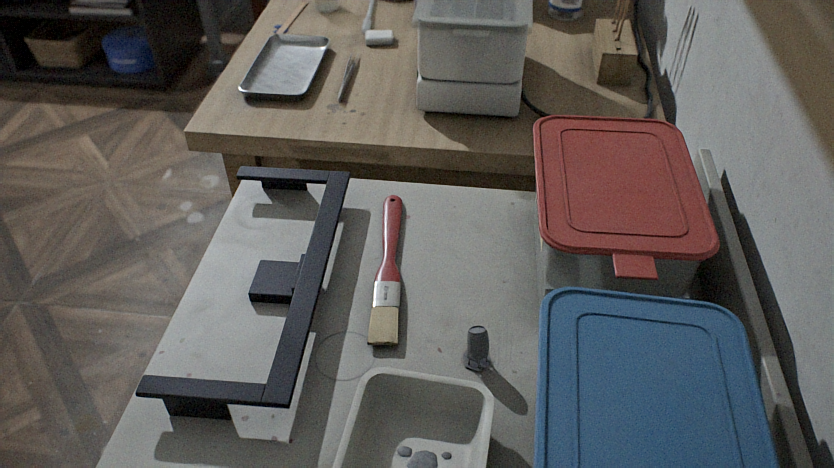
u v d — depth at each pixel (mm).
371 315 595
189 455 508
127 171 2082
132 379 1519
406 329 595
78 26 2574
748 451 388
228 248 672
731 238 576
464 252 666
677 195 555
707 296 609
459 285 633
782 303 517
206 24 2393
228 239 681
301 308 577
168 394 514
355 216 706
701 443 392
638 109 853
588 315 463
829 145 134
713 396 415
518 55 775
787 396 461
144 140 2203
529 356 573
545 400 411
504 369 563
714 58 726
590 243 515
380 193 733
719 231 592
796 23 154
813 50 144
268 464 502
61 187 2026
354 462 491
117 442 516
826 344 448
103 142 2196
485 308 612
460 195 730
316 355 575
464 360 568
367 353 576
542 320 460
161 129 2249
